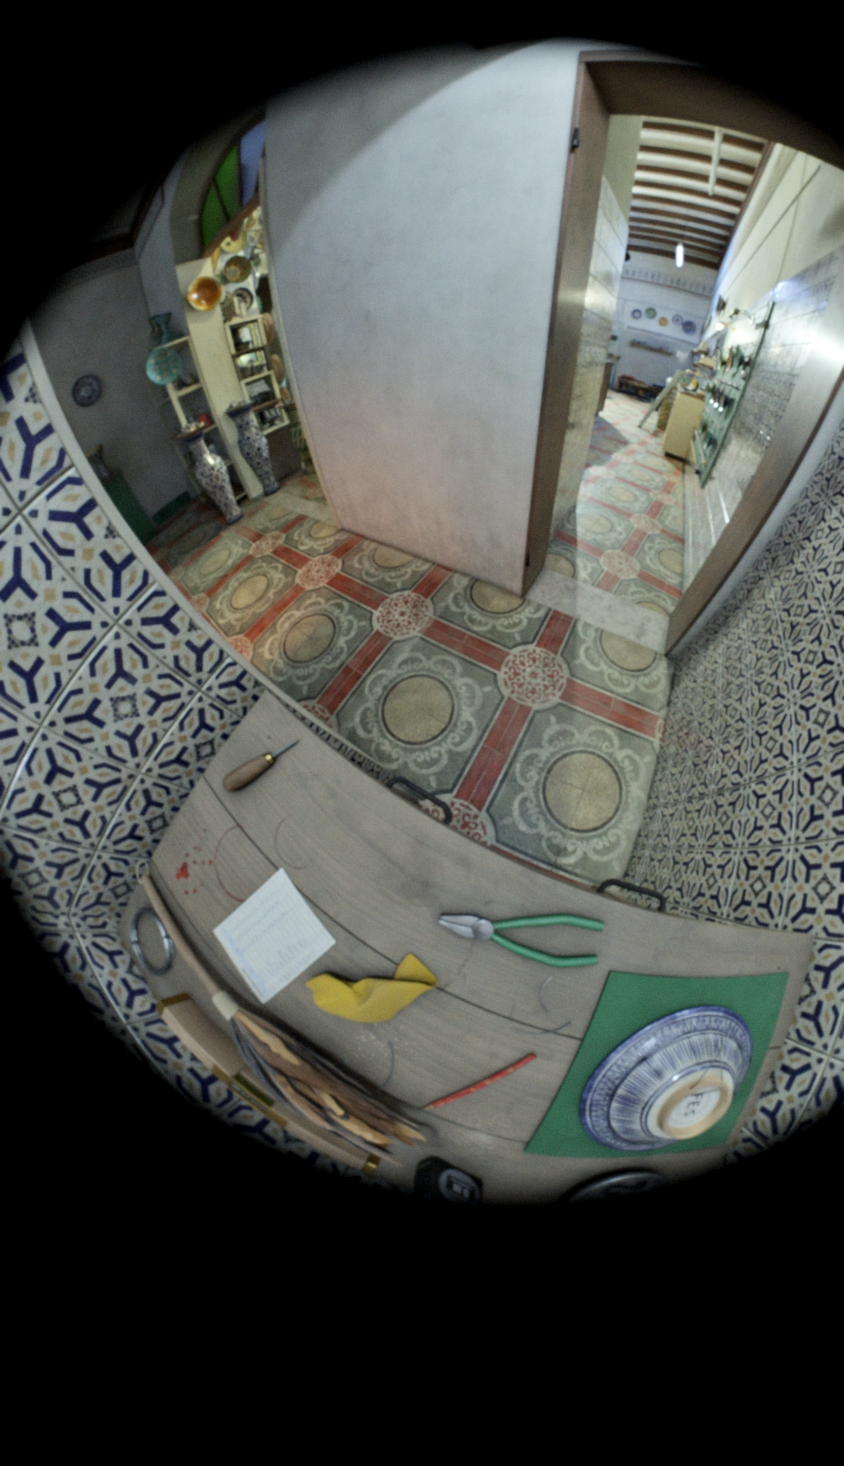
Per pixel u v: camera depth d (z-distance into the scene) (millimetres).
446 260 547
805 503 610
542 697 1239
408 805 290
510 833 898
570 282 568
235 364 1402
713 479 1701
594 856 856
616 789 1011
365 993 142
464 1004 159
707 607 1108
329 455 1408
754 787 490
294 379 1068
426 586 1587
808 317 538
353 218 431
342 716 1100
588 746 1116
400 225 458
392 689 1203
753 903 311
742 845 429
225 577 1539
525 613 1518
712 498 1625
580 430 1523
